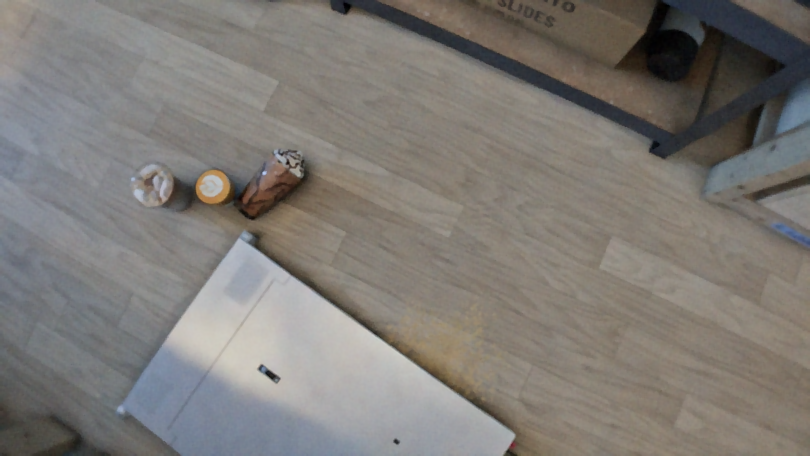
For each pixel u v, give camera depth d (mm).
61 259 1053
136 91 1113
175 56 1126
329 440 960
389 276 1051
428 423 966
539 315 1040
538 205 1076
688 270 1055
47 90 1114
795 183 863
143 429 999
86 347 1024
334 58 1126
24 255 1053
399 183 1082
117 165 1086
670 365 1024
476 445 960
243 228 1065
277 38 1133
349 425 964
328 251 1059
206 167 1086
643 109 995
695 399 1013
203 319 994
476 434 963
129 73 1120
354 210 1072
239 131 1099
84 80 1118
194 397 970
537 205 1076
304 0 1148
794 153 788
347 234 1064
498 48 1014
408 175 1085
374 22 1140
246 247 1017
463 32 1019
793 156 788
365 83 1117
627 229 1068
